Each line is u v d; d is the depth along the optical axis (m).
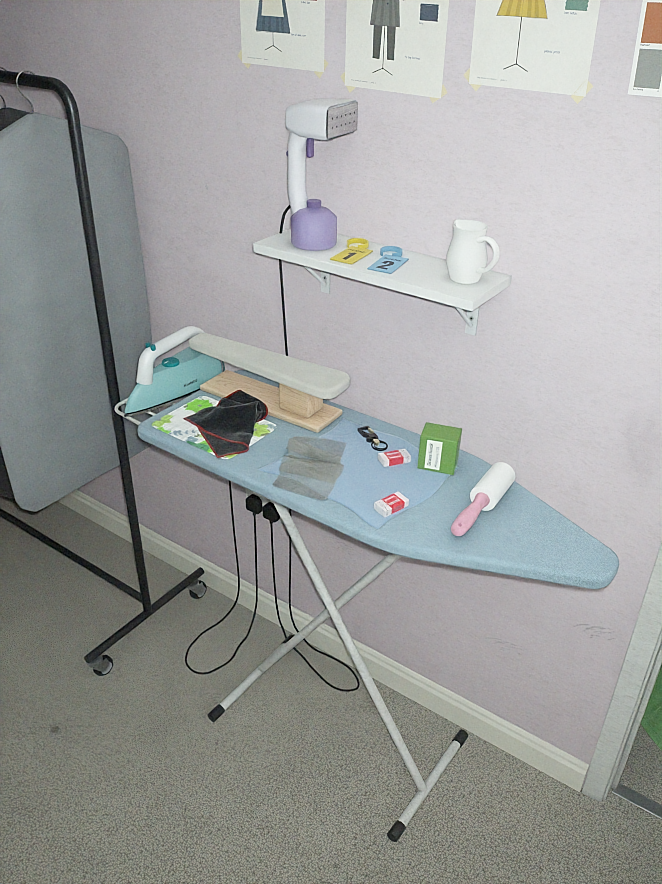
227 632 2.395
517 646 1.884
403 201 1.538
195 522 2.472
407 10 1.364
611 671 1.746
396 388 1.755
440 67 1.375
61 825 1.860
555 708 1.900
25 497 1.972
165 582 2.576
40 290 1.761
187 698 2.184
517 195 1.397
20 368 1.820
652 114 1.211
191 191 1.860
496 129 1.366
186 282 2.010
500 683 1.975
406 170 1.504
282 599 2.376
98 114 1.931
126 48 1.783
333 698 2.193
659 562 1.537
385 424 1.744
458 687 2.077
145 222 2.002
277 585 2.359
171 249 1.989
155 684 2.223
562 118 1.293
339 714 2.147
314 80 1.535
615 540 1.591
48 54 1.942
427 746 2.065
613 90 1.229
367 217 1.603
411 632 2.091
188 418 1.736
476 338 1.577
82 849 1.812
